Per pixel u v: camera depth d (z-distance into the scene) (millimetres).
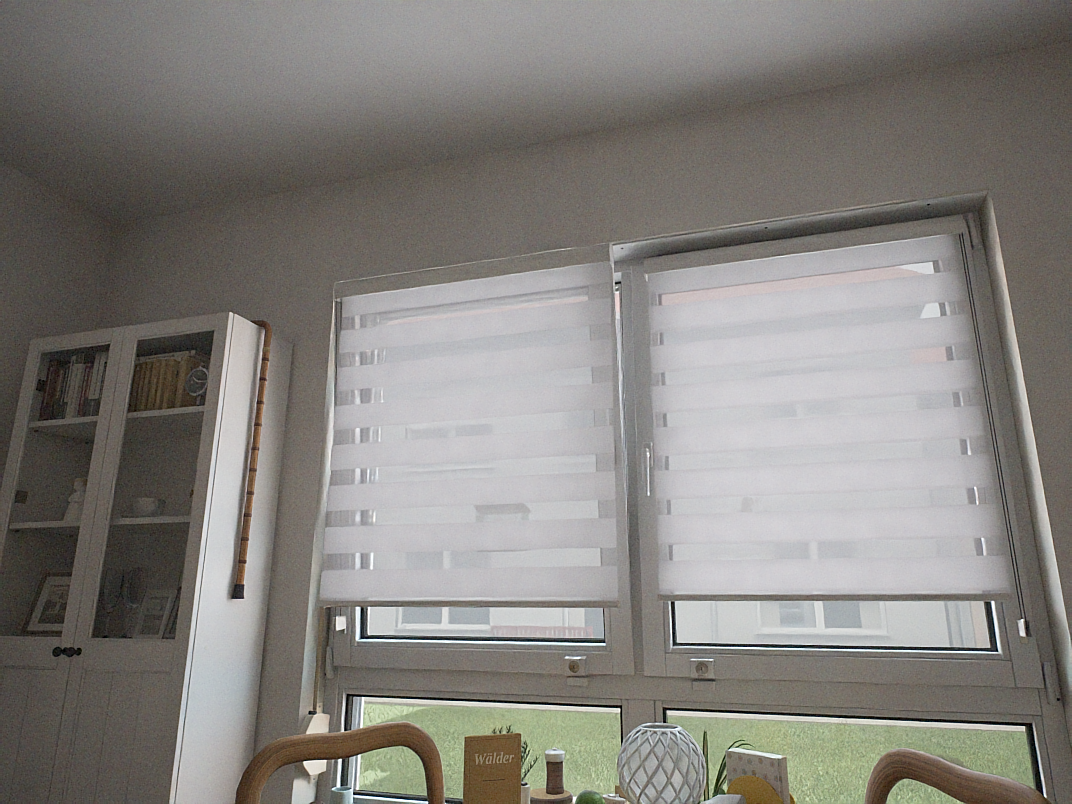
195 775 1921
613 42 1958
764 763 1510
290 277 2560
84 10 1855
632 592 2052
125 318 2754
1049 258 1830
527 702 2089
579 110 2228
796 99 2147
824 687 1848
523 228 2321
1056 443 1724
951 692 1764
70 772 1956
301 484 2332
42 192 2623
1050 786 1666
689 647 1958
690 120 2236
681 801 1480
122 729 1941
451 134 2343
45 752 1986
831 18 1877
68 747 1968
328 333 2449
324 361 2425
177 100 2187
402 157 2464
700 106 2209
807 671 1851
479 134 2342
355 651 2233
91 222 2807
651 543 2050
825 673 1838
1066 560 1660
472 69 2058
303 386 2426
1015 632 1738
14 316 2489
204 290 2668
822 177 2063
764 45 1968
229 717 2053
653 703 1962
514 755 1471
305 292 2523
